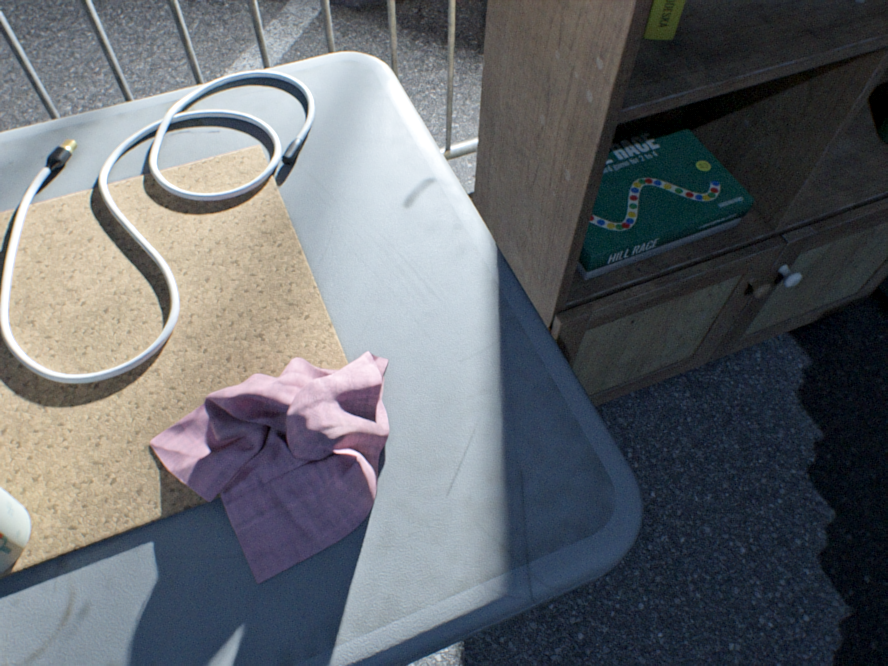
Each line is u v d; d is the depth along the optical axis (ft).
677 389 4.497
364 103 2.316
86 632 1.404
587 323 3.183
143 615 1.422
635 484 1.593
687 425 4.356
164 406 1.672
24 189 2.082
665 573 3.853
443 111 5.985
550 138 2.577
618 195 3.235
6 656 1.378
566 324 3.105
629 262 3.231
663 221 3.148
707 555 3.910
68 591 1.447
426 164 2.158
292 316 1.820
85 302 1.839
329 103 2.314
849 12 2.520
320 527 1.521
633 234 3.103
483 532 1.524
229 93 2.337
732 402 4.449
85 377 1.690
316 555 1.493
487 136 3.154
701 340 4.013
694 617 3.727
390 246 1.973
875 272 4.249
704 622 3.714
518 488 1.580
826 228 3.405
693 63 2.346
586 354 3.515
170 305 1.836
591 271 3.149
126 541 1.505
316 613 1.428
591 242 3.075
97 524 1.512
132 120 2.258
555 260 2.895
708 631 3.689
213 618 1.421
